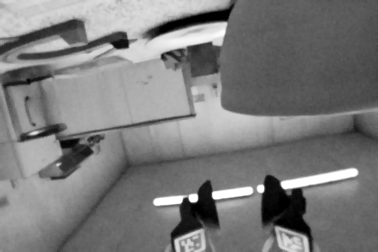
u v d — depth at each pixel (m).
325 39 0.113
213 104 5.185
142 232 3.034
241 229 2.725
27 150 2.022
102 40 0.335
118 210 3.719
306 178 3.347
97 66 0.673
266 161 4.477
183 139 5.421
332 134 5.004
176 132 5.407
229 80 0.166
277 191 0.140
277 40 0.127
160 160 5.591
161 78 2.280
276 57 0.128
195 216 0.155
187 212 0.142
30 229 2.492
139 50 0.570
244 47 0.146
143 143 5.554
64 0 0.151
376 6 0.108
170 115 2.342
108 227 3.270
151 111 2.356
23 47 0.239
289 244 0.116
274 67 0.130
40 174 2.842
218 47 0.609
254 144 5.256
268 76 0.133
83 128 2.483
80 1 0.160
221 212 3.165
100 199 4.181
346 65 0.110
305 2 0.119
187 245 0.127
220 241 2.595
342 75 0.112
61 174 2.798
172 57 0.728
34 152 2.105
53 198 3.002
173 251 0.127
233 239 2.582
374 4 0.108
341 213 2.538
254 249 2.354
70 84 2.401
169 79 2.273
